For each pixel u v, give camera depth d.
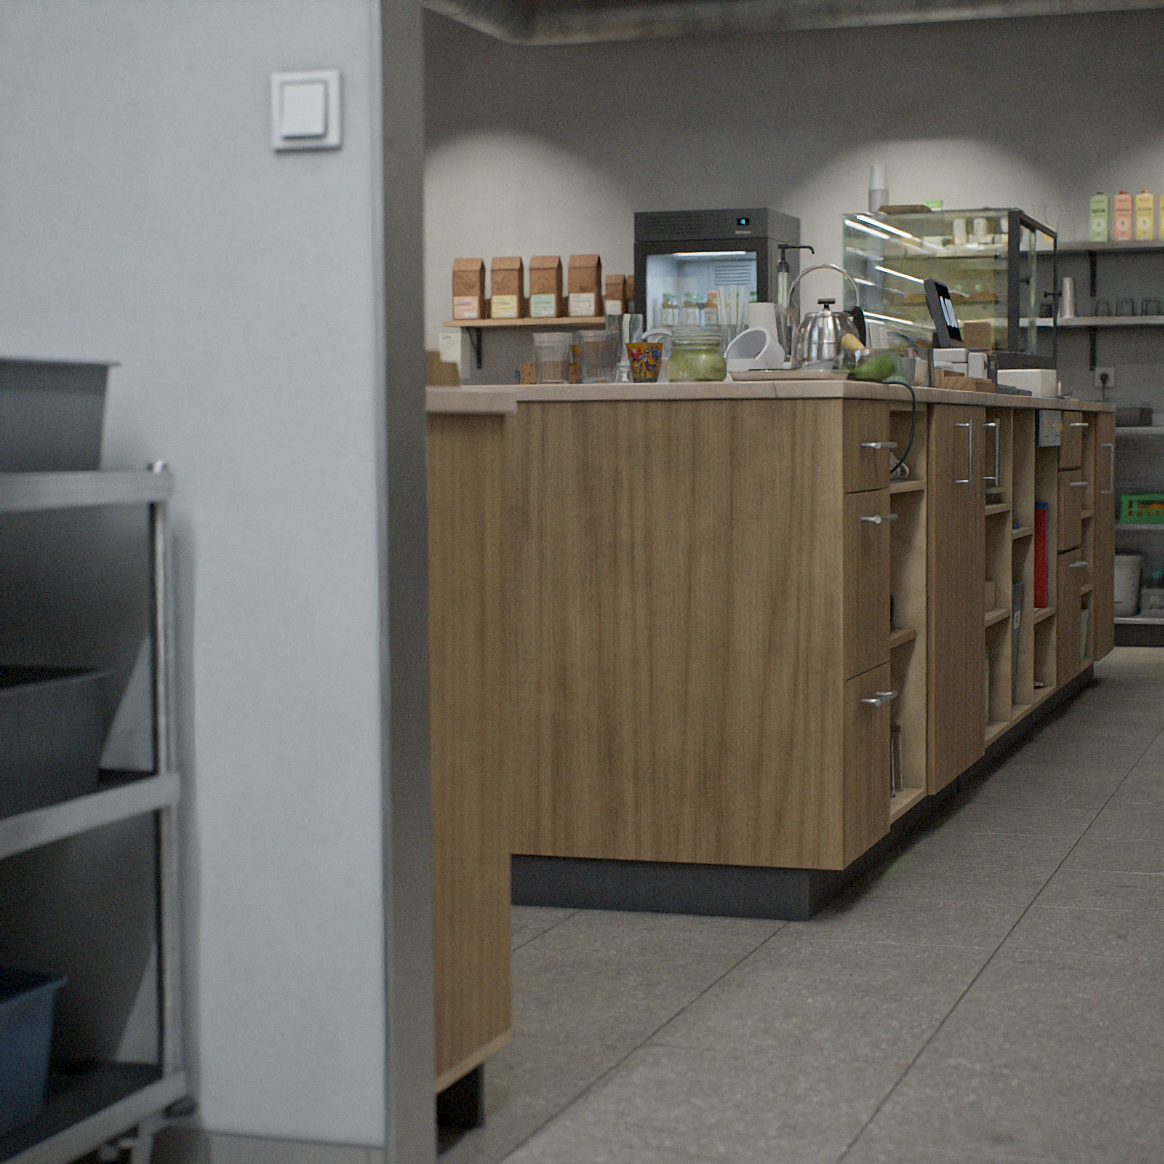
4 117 2.782
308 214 2.671
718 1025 3.661
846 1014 3.723
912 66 10.730
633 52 11.126
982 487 5.855
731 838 4.454
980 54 10.634
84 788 2.613
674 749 4.478
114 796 2.557
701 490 4.432
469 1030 3.029
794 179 10.927
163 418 2.741
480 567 3.047
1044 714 7.486
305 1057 2.734
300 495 2.694
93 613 2.785
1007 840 5.291
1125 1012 3.722
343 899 2.707
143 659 2.768
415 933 2.745
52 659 2.805
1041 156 10.578
